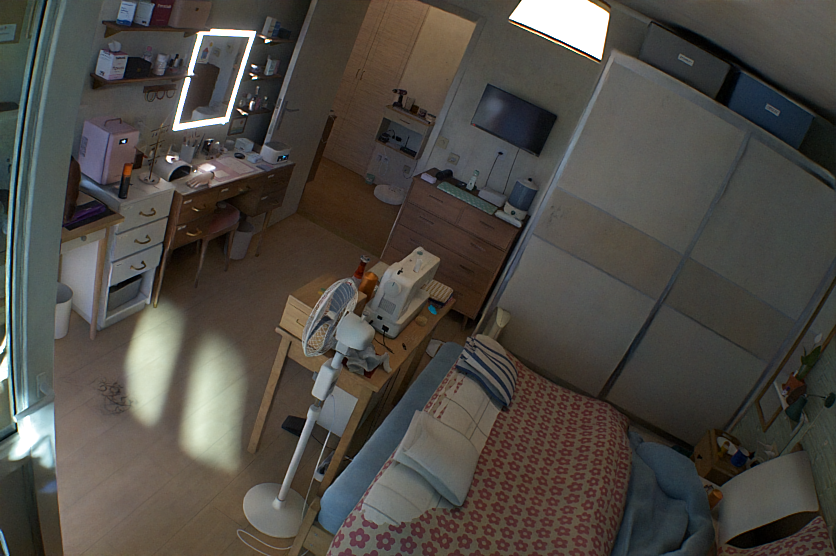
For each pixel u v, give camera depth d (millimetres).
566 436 2629
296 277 4197
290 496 2469
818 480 2275
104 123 2540
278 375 2429
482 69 4214
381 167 6469
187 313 3360
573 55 3944
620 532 2154
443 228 4178
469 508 2033
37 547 1446
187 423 2635
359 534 1799
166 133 3234
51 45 837
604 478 2283
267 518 2310
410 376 3258
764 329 3431
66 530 1853
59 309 2617
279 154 3752
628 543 2043
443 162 4531
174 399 2732
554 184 3685
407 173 6370
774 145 3067
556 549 1918
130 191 2675
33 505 1359
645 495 2389
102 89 2582
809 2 1326
